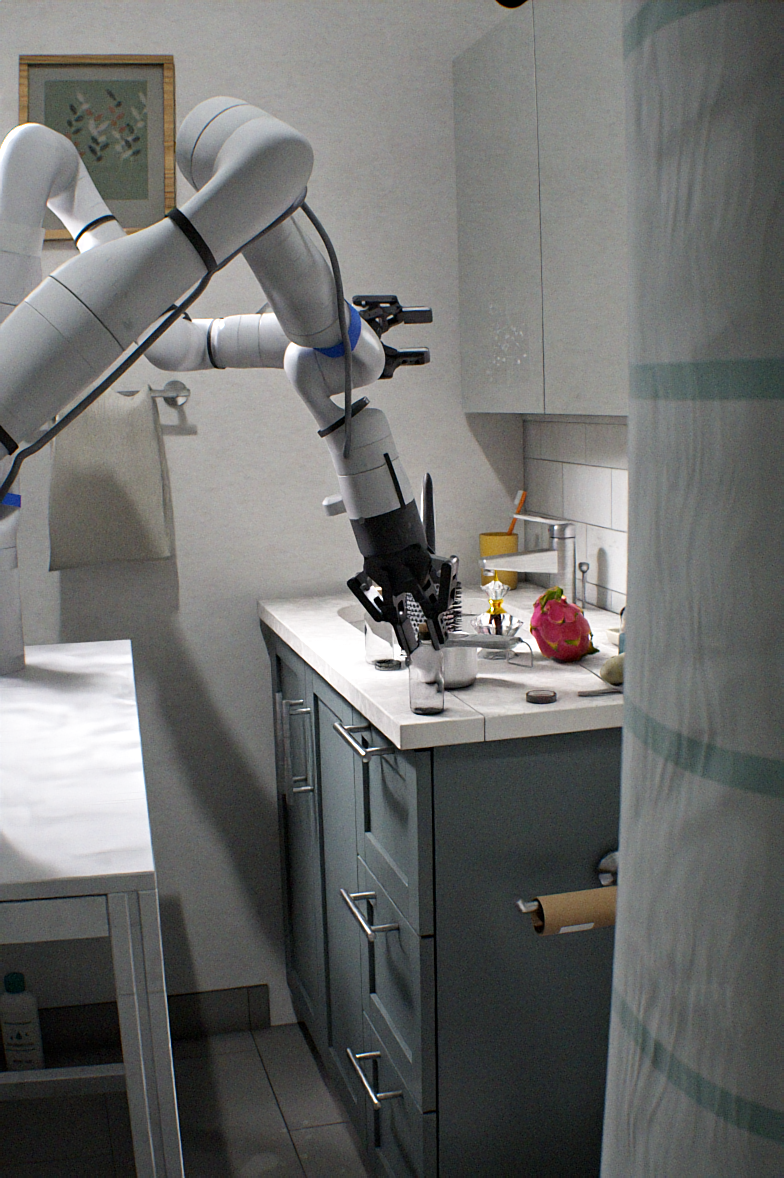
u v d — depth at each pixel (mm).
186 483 2252
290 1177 1930
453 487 2381
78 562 2142
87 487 2139
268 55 2169
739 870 357
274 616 2124
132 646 2271
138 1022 989
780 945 348
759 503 336
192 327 1614
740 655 348
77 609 2235
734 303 333
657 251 364
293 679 2149
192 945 2385
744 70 317
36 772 1241
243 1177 1930
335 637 1913
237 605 2309
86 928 969
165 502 2201
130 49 2106
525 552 2063
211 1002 2403
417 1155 1530
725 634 352
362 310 1631
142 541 2176
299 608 2184
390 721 1436
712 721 361
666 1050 399
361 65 2214
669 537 372
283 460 2291
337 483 2323
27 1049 2228
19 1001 2212
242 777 2360
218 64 2150
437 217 2295
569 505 2211
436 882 1446
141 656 2278
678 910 386
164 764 2318
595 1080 1548
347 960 1889
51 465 2074
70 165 1606
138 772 1238
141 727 2297
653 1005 407
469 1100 1504
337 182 2238
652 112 358
